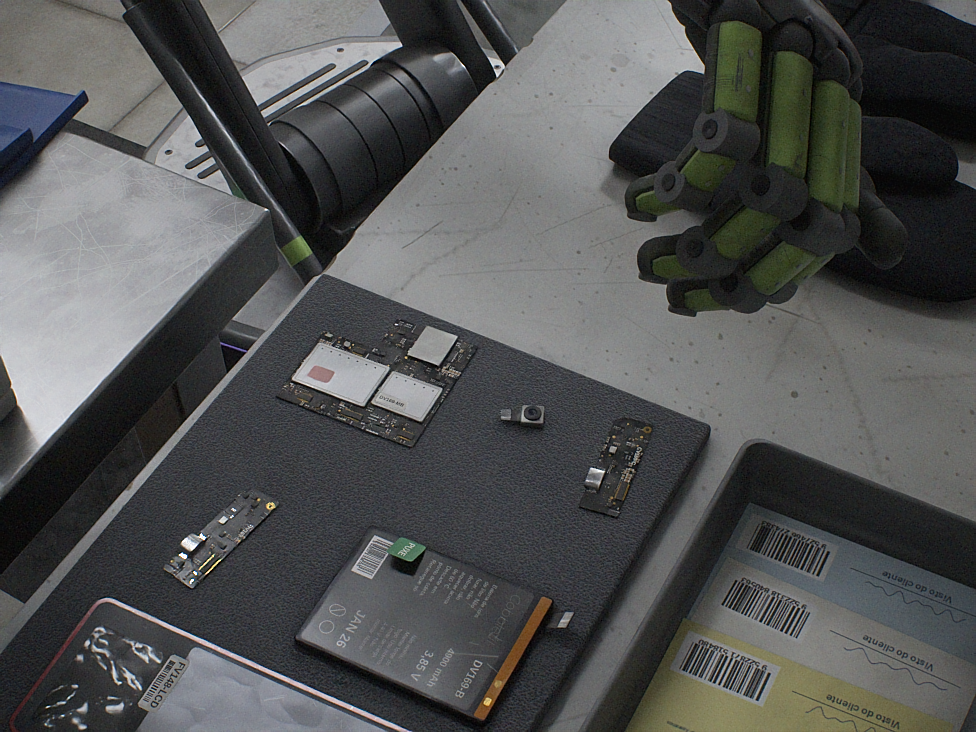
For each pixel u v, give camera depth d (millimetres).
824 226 446
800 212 444
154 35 1410
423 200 716
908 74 731
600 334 658
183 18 1404
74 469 642
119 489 1650
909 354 647
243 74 1731
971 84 721
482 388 628
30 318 666
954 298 657
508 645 543
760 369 643
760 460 585
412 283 680
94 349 653
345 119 1497
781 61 438
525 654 542
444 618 551
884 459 610
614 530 580
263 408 623
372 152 1504
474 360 639
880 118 707
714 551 575
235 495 594
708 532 562
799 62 439
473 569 565
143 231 701
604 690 510
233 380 633
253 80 1722
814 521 586
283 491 595
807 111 443
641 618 563
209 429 616
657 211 449
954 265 659
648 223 703
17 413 629
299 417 620
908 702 531
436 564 566
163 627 551
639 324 661
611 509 586
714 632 552
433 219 707
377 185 1532
